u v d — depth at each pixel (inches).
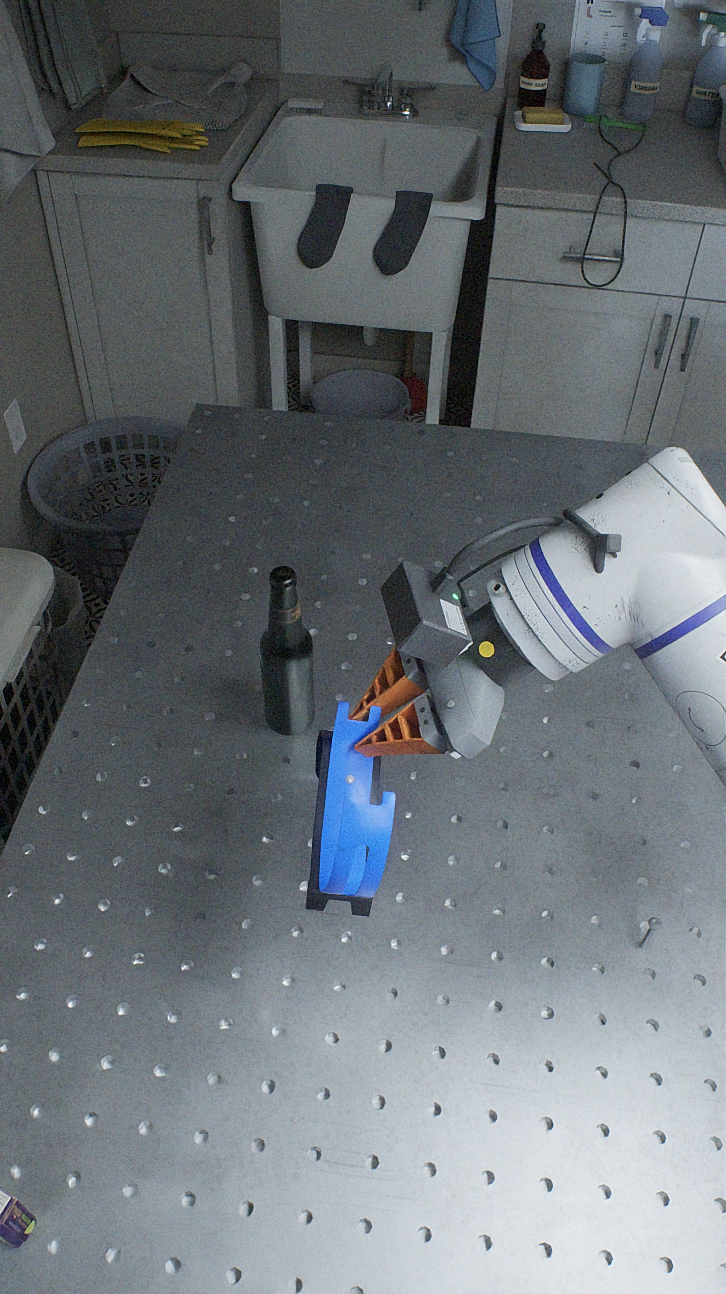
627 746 44.77
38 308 92.60
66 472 97.90
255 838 41.09
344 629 49.51
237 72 95.05
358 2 94.10
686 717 26.58
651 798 42.83
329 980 36.88
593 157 86.88
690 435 97.68
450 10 93.43
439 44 95.84
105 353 101.06
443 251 87.89
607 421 98.02
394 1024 35.76
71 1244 30.49
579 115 94.23
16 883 39.36
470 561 53.19
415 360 122.85
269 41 97.37
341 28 96.07
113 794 42.43
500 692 28.76
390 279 90.85
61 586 83.68
